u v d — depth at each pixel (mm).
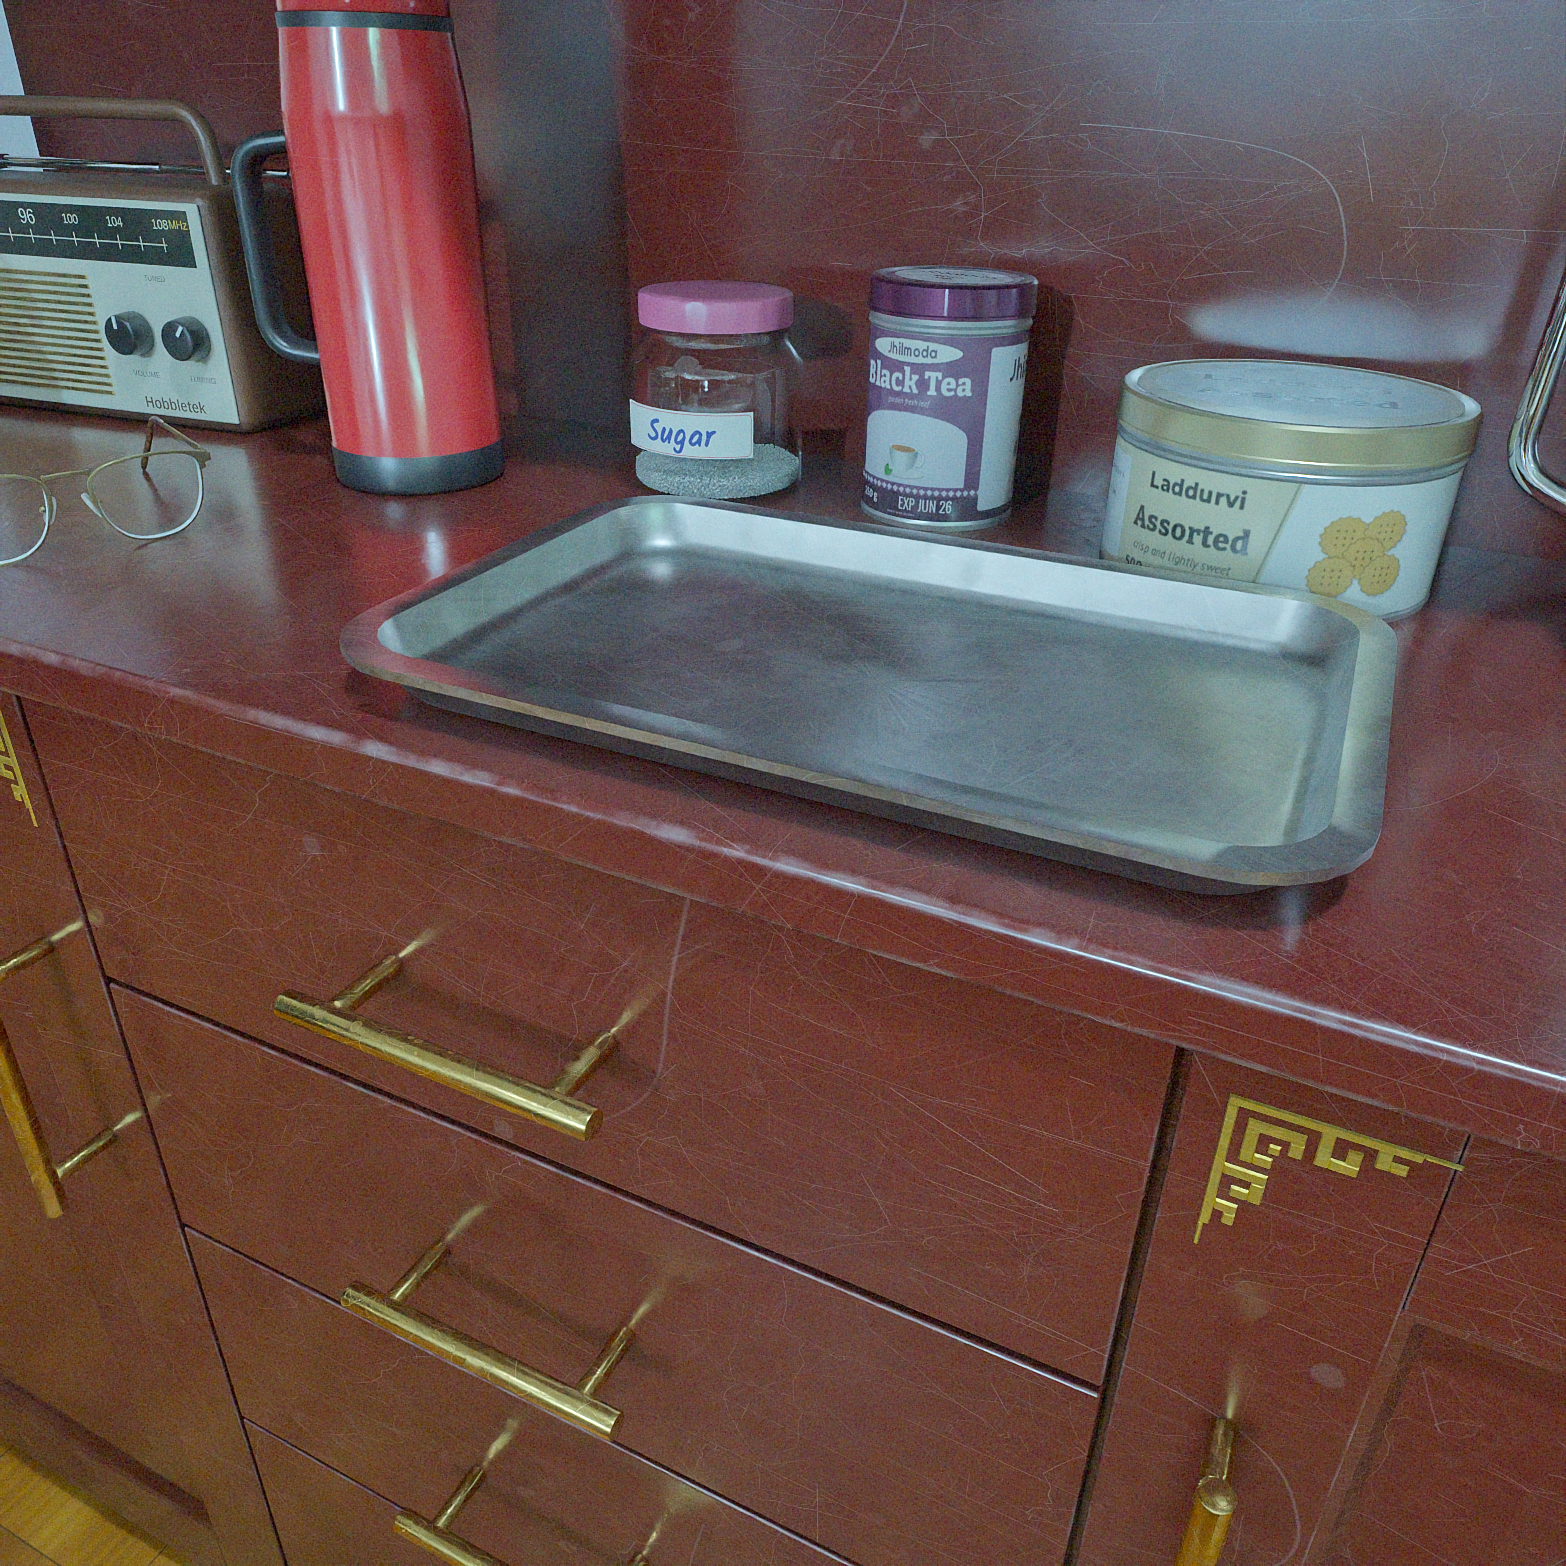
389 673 426
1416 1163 329
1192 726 451
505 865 438
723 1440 536
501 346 854
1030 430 718
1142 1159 369
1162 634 524
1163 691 477
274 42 830
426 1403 646
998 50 642
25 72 937
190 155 902
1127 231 651
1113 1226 385
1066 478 721
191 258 750
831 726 445
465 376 677
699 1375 523
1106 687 479
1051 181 657
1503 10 547
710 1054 433
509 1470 637
